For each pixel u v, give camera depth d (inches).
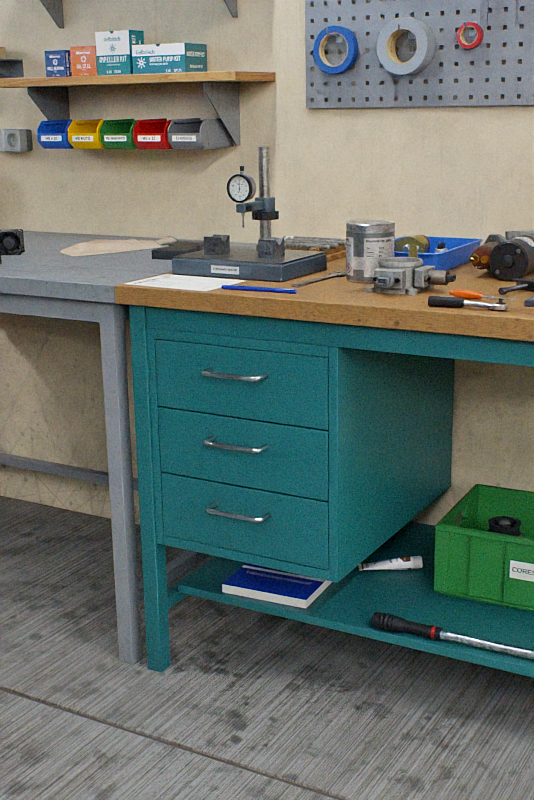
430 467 102.39
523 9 96.52
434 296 77.45
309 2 105.60
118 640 100.16
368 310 78.61
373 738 87.77
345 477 85.69
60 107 122.26
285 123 110.72
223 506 90.60
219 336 86.71
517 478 107.48
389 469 93.52
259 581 97.35
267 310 82.82
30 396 137.41
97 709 92.67
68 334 131.83
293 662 99.96
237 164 114.62
